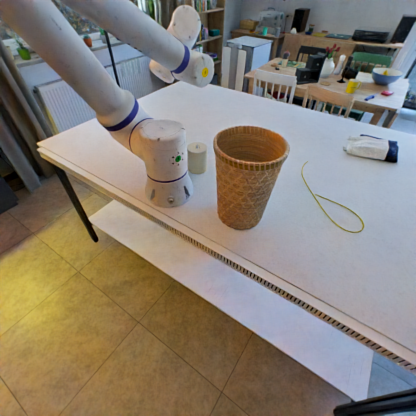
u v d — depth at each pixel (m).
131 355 1.348
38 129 2.075
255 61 2.986
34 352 1.356
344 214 0.931
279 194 1.008
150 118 0.877
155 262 1.507
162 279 1.677
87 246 1.862
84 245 1.868
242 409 1.192
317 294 0.703
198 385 1.256
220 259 0.830
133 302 1.560
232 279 1.432
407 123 3.386
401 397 0.808
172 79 0.888
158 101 1.669
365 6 3.441
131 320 1.481
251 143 0.822
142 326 1.457
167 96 1.734
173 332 1.436
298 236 0.853
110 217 1.766
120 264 1.755
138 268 1.734
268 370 1.306
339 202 0.978
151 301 1.566
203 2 3.149
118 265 1.749
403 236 0.859
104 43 2.502
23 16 0.548
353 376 1.102
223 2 3.424
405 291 0.714
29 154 2.240
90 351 1.360
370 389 1.259
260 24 4.136
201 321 1.482
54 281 1.655
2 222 2.022
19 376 1.281
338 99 1.828
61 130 2.499
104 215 1.779
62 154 1.198
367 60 2.634
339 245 0.828
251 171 0.656
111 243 1.885
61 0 0.504
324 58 2.186
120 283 1.651
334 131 1.399
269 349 1.378
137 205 0.956
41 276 1.680
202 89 1.839
